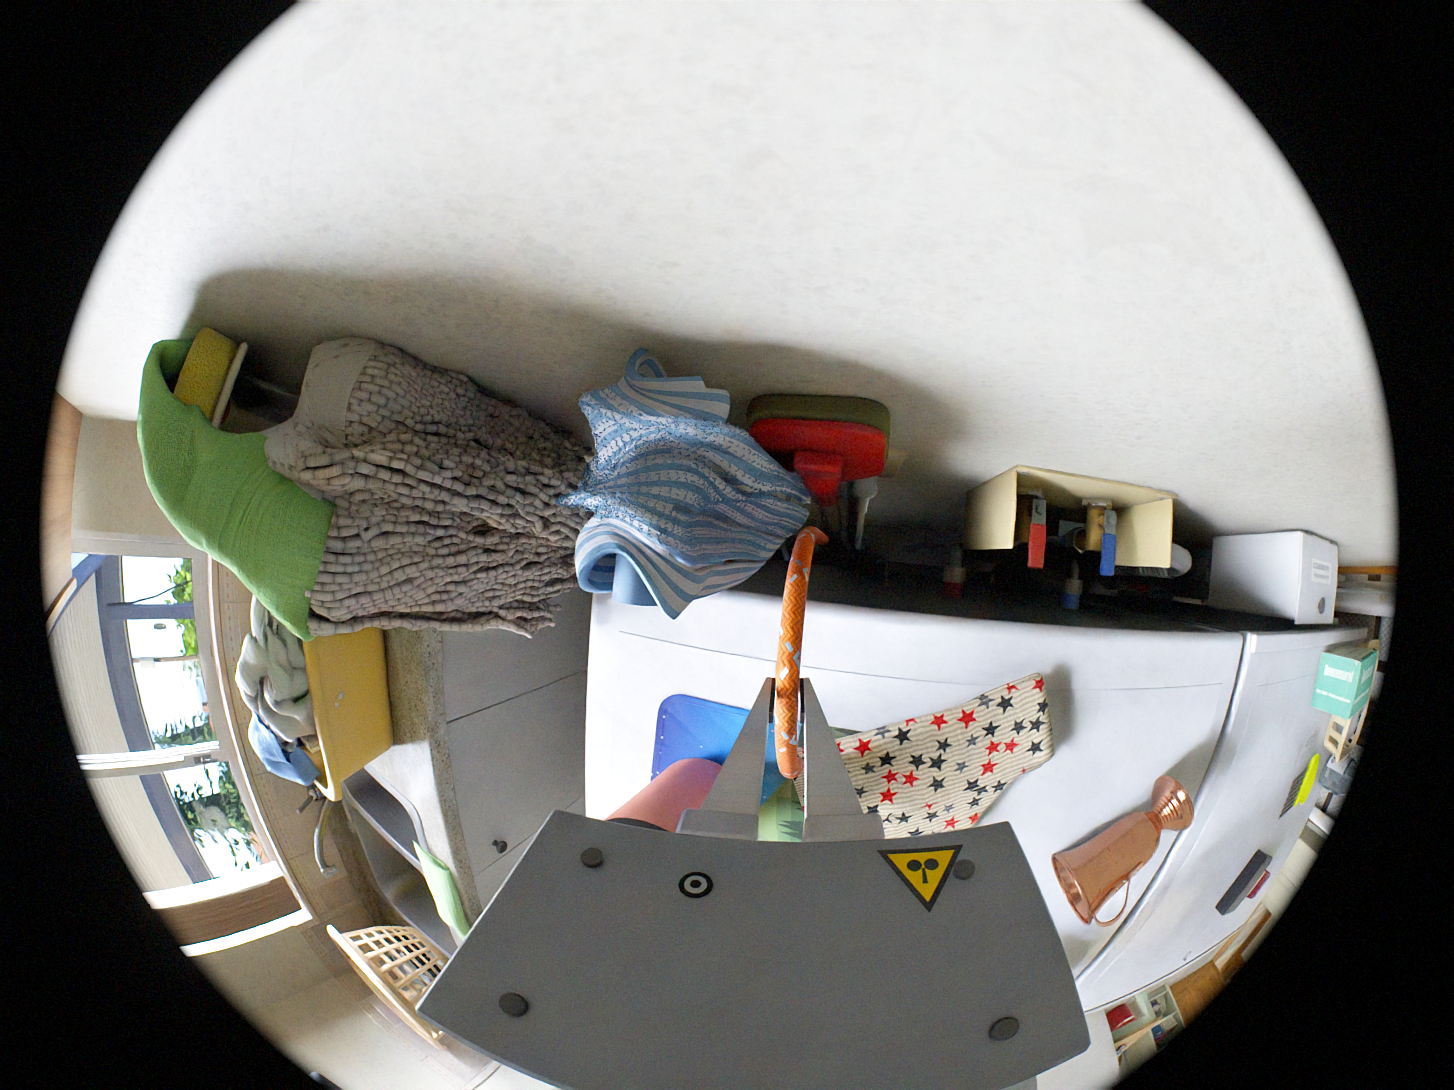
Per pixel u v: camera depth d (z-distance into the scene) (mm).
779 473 223
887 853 80
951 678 275
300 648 382
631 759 347
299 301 108
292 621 141
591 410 161
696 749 328
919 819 261
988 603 444
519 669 768
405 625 217
